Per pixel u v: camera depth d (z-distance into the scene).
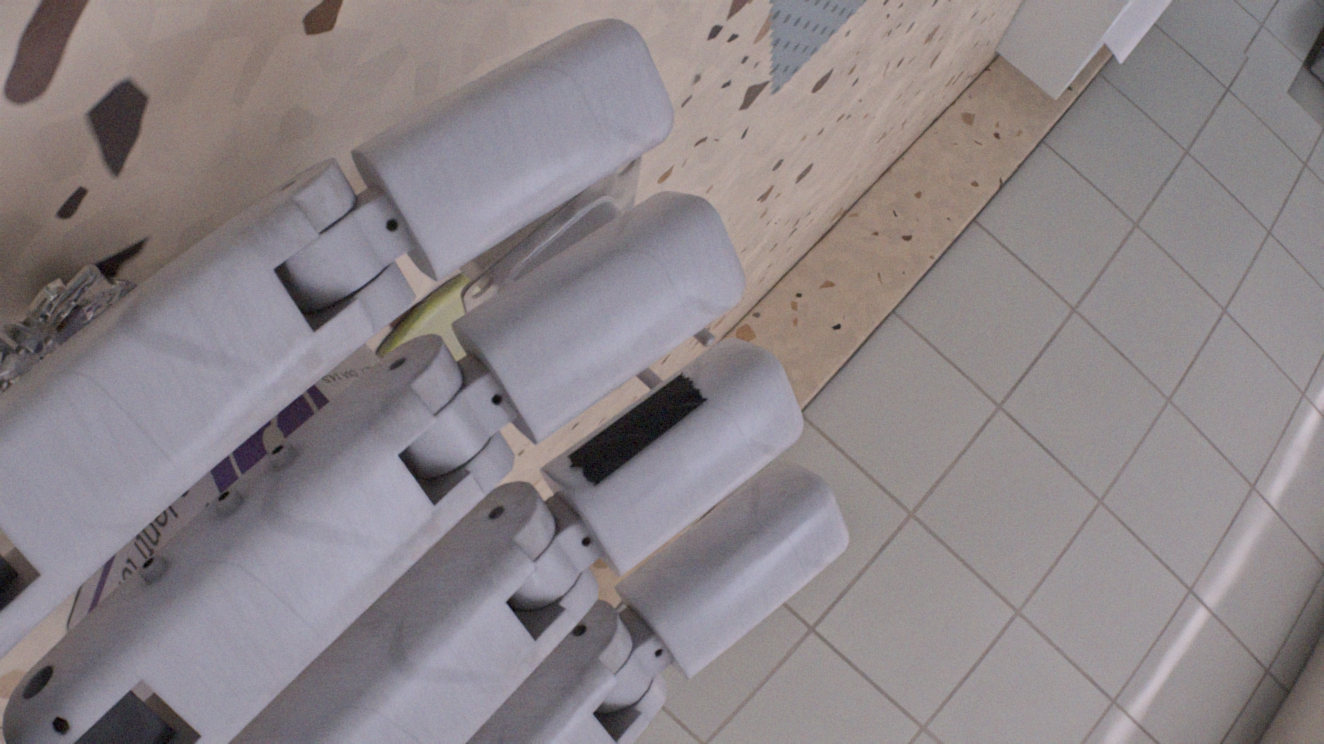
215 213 0.116
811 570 0.110
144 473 0.061
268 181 0.121
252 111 0.108
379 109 0.131
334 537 0.073
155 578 0.066
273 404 0.068
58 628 0.153
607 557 0.096
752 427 0.099
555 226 0.132
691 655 0.104
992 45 0.585
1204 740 0.522
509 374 0.082
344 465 0.073
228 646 0.066
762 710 0.527
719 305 0.092
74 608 0.152
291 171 0.124
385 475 0.076
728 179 0.316
